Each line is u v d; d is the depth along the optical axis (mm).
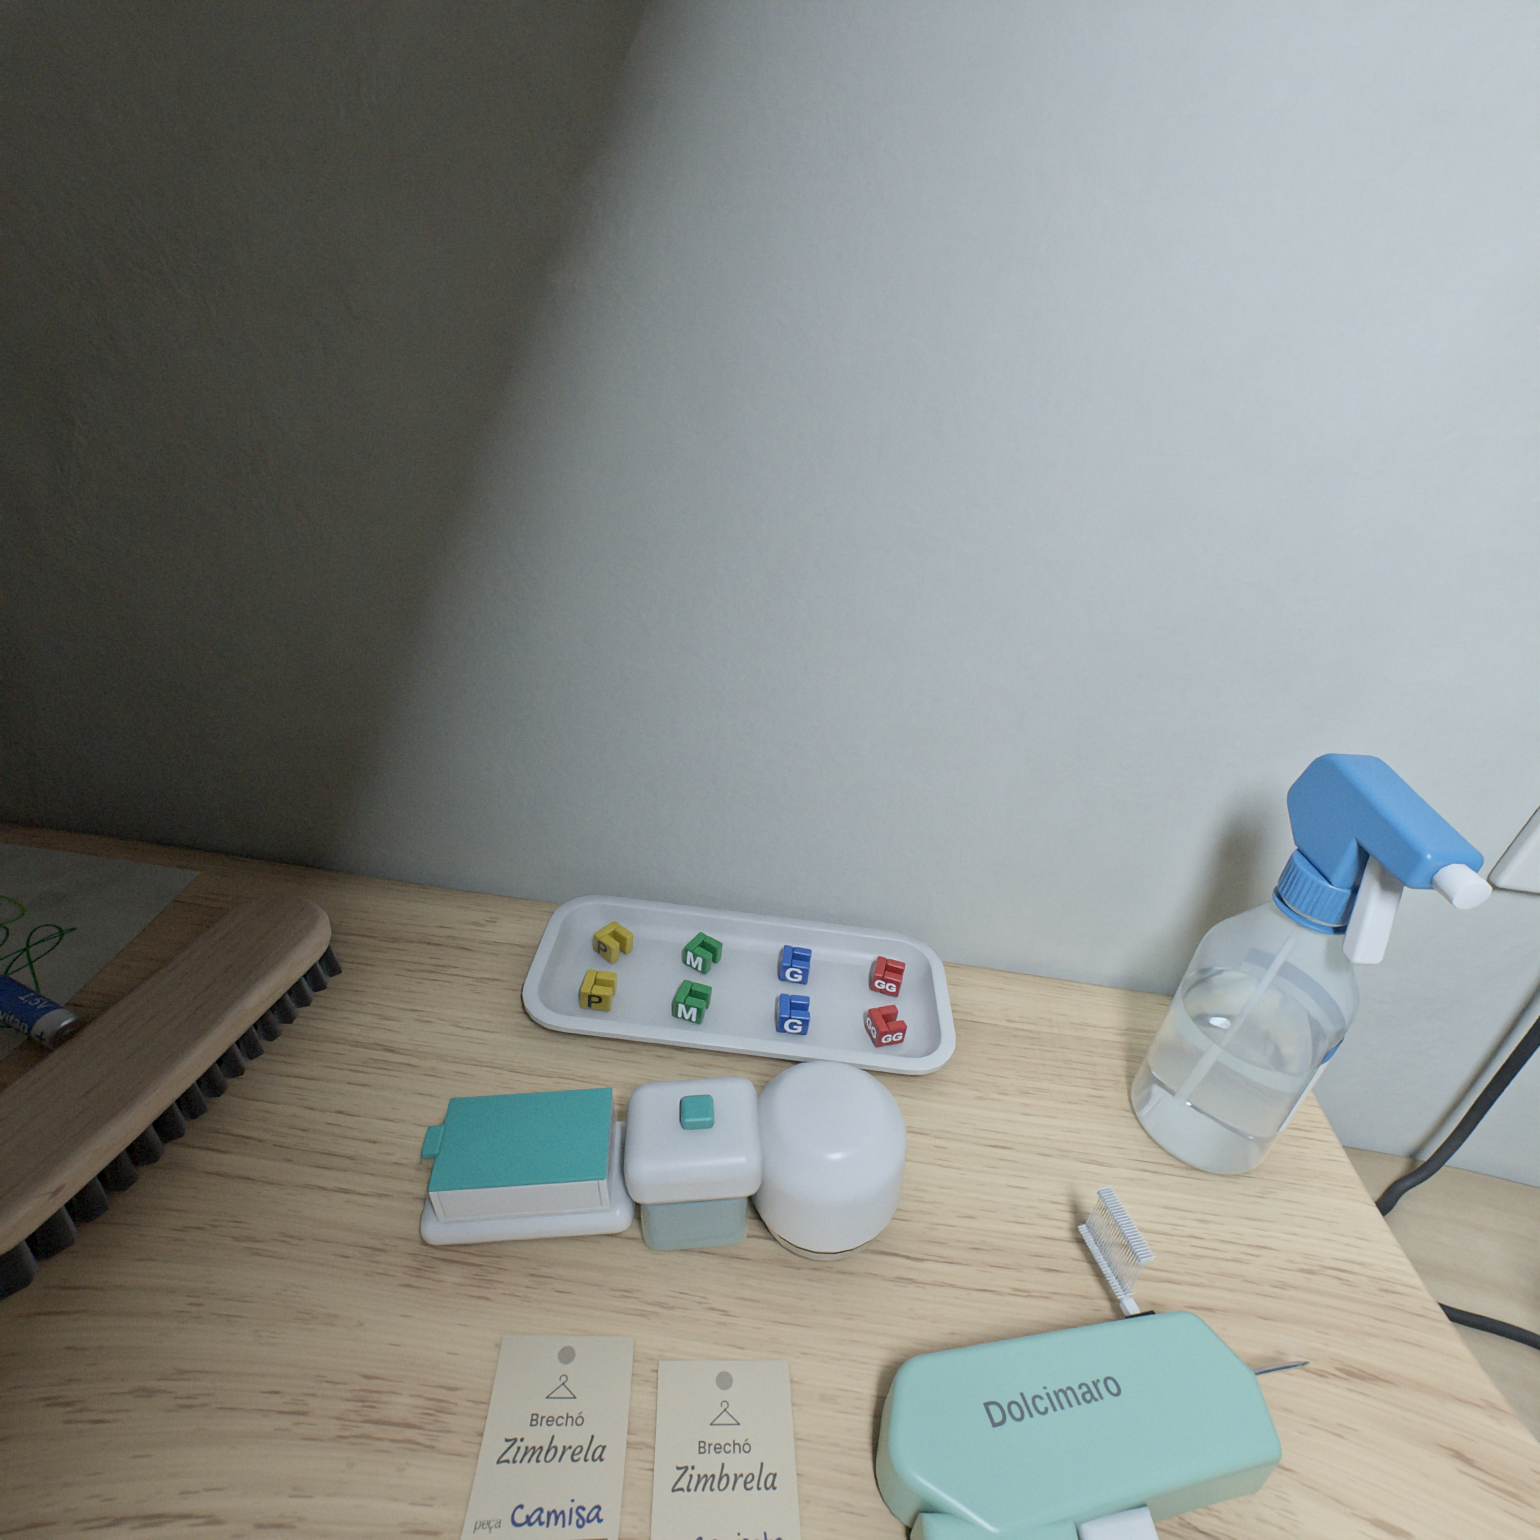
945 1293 340
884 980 460
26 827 509
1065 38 299
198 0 321
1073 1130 411
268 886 489
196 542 420
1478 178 312
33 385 391
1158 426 356
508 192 336
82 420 396
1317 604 385
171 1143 358
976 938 495
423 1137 372
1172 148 311
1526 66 301
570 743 456
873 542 390
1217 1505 297
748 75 311
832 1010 453
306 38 320
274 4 318
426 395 376
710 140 322
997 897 480
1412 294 327
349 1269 324
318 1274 321
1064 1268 354
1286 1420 320
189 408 388
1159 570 384
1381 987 486
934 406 360
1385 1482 313
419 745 465
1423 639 388
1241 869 456
